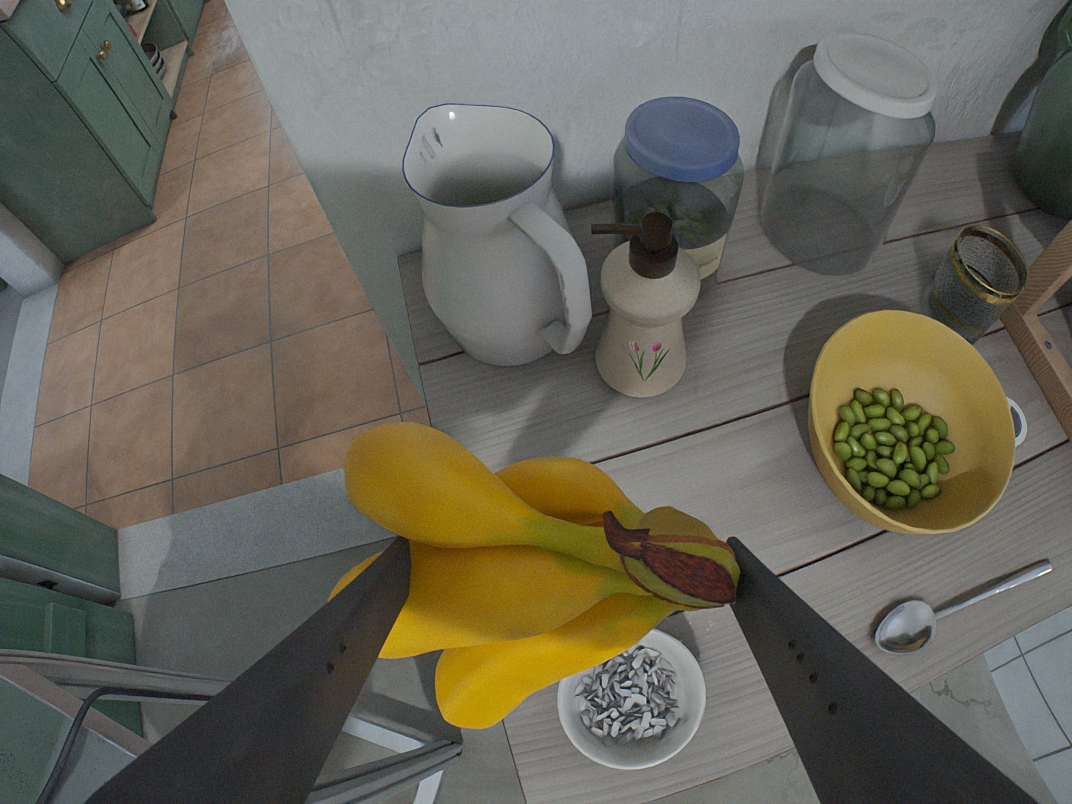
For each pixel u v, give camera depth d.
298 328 1.655
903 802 0.064
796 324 0.524
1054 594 0.390
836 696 0.091
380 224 0.563
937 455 0.437
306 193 1.898
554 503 0.191
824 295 0.535
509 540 0.156
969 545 0.420
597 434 0.495
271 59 0.382
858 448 0.451
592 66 0.466
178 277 1.801
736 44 0.471
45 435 1.587
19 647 0.916
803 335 0.518
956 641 0.388
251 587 1.341
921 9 0.455
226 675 1.247
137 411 1.588
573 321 0.399
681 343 0.464
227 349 1.649
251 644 1.279
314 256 1.768
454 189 0.467
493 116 0.410
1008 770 0.994
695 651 0.414
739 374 0.507
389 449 0.167
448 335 0.548
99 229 1.864
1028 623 0.384
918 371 0.463
